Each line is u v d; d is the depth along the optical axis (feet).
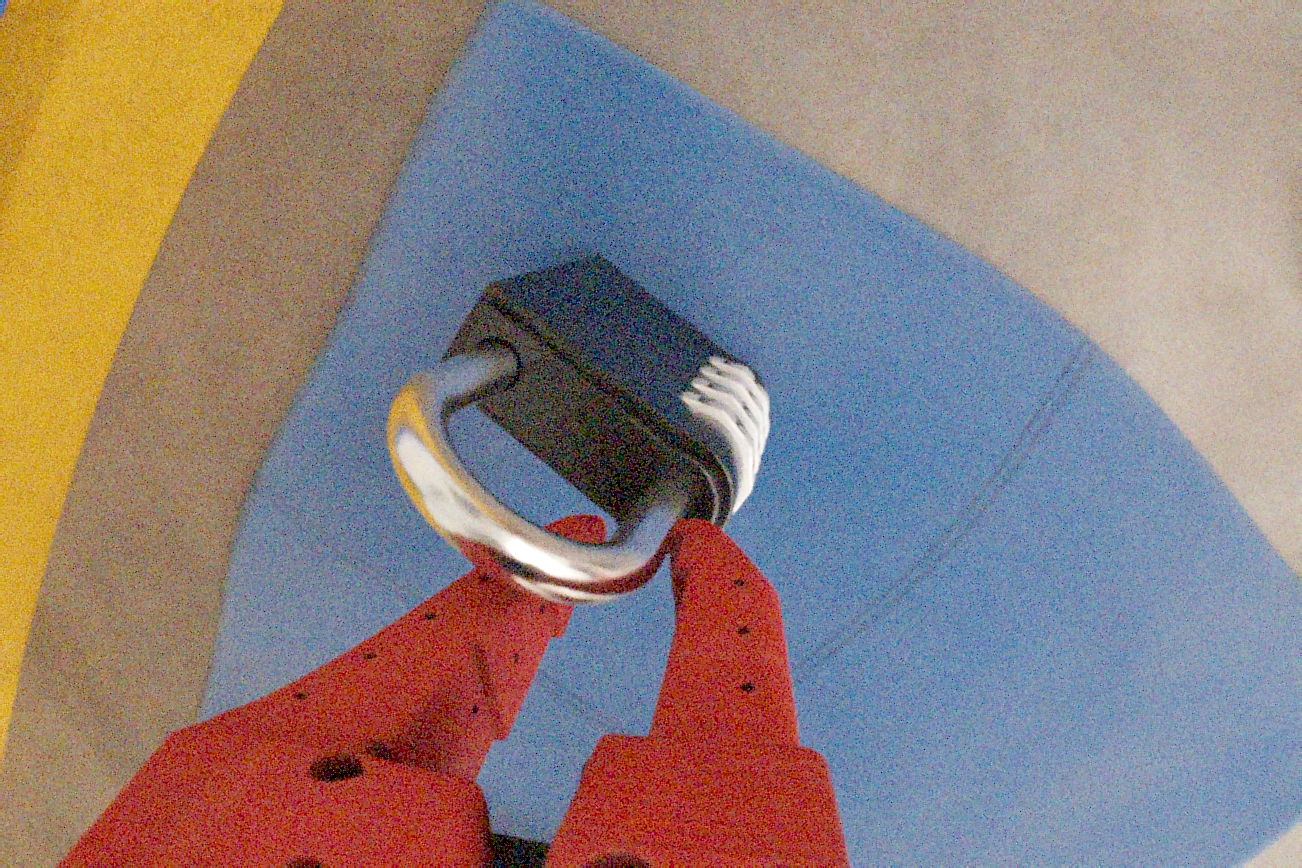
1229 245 0.456
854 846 0.694
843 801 0.682
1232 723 0.542
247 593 0.836
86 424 0.855
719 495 0.402
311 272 0.694
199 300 0.745
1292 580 0.493
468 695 0.286
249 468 0.786
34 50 0.434
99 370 0.805
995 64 0.479
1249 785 0.549
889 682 0.634
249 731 0.227
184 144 0.663
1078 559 0.554
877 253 0.540
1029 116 0.482
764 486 0.618
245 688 0.893
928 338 0.547
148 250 0.734
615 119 0.568
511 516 0.289
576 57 0.561
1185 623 0.537
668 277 0.594
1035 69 0.471
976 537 0.576
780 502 0.618
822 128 0.531
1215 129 0.437
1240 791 0.553
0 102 0.440
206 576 0.860
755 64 0.531
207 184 0.703
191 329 0.759
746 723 0.233
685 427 0.413
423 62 0.604
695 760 0.177
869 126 0.520
